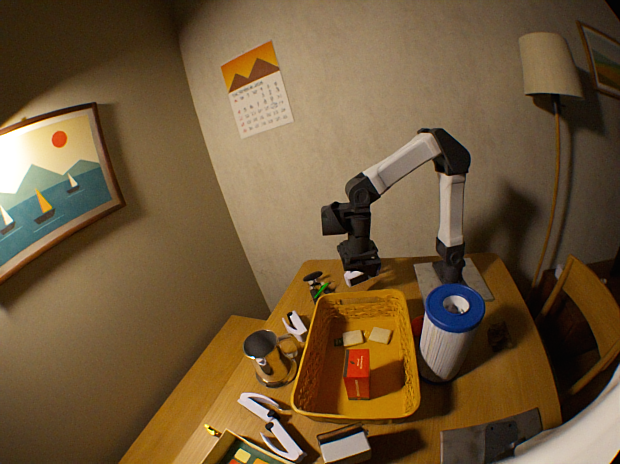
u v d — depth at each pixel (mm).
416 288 622
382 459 242
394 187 886
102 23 416
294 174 1031
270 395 430
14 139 256
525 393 213
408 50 589
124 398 567
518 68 414
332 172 959
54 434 223
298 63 764
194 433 345
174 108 908
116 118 638
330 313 590
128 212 729
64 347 415
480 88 545
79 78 436
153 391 700
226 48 809
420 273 660
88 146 536
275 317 680
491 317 419
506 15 304
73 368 421
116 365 586
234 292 1291
